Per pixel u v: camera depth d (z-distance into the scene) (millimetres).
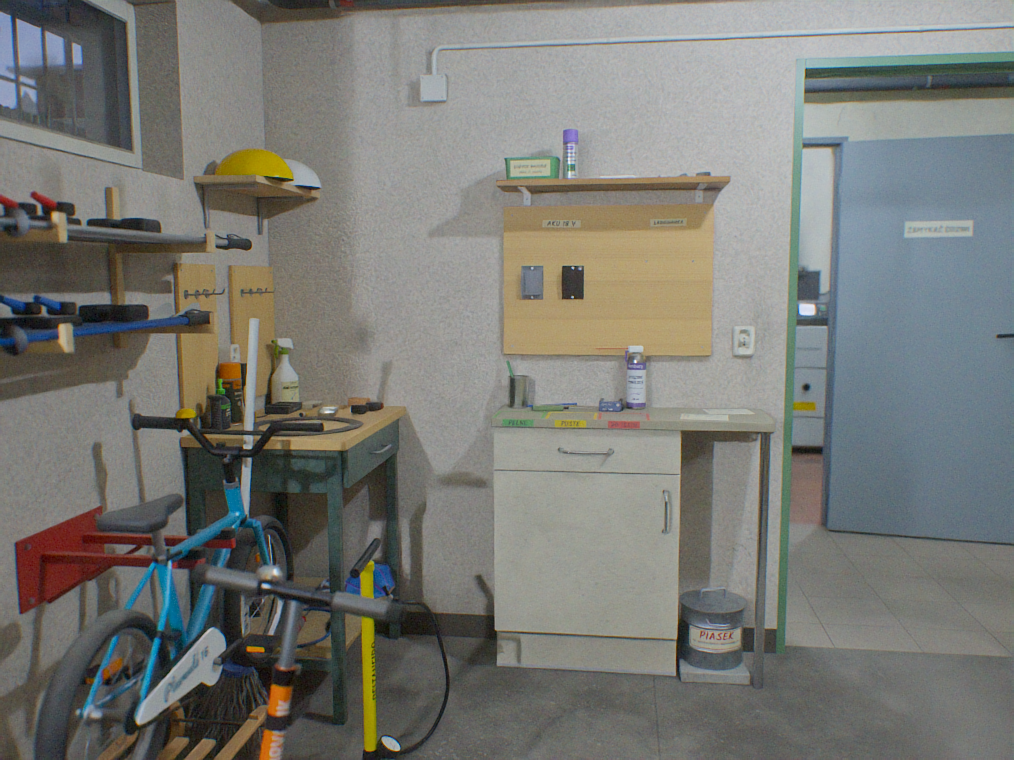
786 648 3139
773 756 2428
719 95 2908
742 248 2955
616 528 2830
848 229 4400
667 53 2914
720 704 2726
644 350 3017
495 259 3070
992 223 4205
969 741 2503
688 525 3087
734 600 2943
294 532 3289
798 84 2871
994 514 4344
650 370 3043
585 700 2755
